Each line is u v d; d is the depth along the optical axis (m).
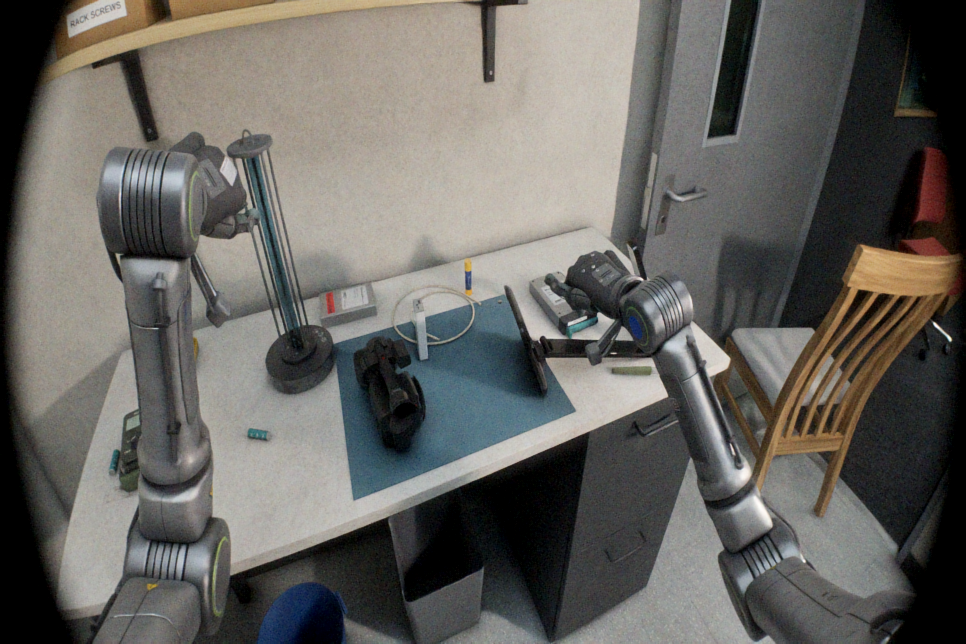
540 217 1.418
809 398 1.537
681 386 0.576
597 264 0.736
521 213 1.383
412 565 1.593
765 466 1.602
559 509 1.174
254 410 0.913
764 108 1.401
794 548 0.506
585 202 1.465
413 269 1.316
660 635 1.444
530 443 0.854
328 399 0.938
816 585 0.390
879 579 1.486
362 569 1.624
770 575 0.472
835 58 1.443
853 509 1.724
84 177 0.866
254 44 0.914
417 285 1.245
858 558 1.565
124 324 1.038
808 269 2.271
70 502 1.161
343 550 1.675
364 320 1.132
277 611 1.288
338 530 0.740
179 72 0.873
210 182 0.459
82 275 0.945
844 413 1.566
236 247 1.084
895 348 1.327
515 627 1.481
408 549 1.548
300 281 1.192
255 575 1.583
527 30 1.144
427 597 1.261
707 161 1.398
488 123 1.213
